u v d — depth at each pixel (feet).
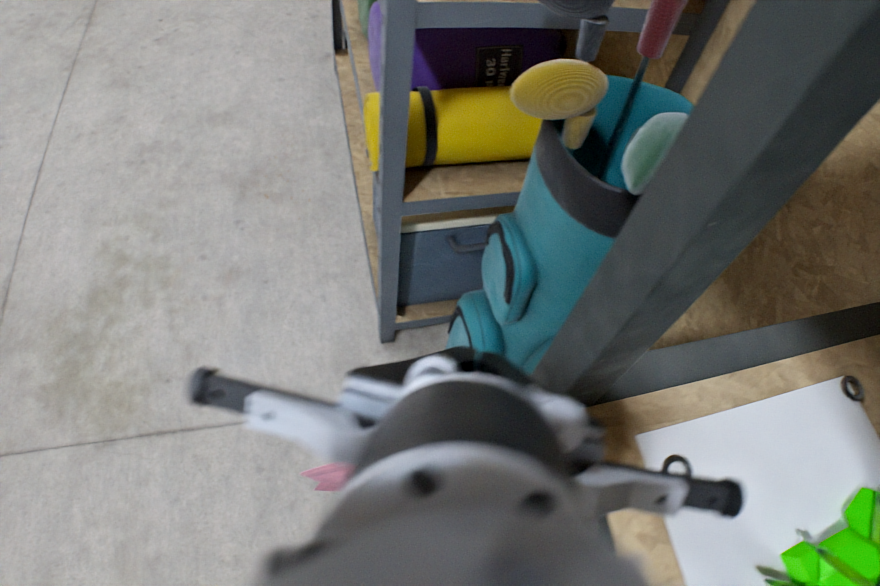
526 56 3.235
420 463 0.282
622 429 1.162
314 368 4.348
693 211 0.600
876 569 0.962
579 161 2.454
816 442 1.189
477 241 3.774
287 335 4.472
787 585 0.937
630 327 0.815
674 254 0.651
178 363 4.215
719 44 2.316
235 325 4.460
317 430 0.475
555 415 0.460
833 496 1.119
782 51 0.428
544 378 1.167
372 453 0.334
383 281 3.682
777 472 1.139
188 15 6.849
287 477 3.864
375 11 3.028
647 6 2.183
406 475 0.285
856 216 1.781
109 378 4.063
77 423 3.833
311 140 5.707
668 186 0.640
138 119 5.646
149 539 3.483
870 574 0.956
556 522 0.168
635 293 0.757
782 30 0.423
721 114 0.524
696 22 2.265
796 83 0.421
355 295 4.751
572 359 1.008
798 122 0.450
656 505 0.477
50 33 6.387
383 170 2.739
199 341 4.341
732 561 1.023
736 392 1.243
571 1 1.664
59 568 3.285
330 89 6.204
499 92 2.973
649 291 0.721
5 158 5.150
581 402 1.149
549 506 0.282
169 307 4.468
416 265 3.868
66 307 4.335
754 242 2.345
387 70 2.196
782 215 2.147
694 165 0.584
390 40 2.066
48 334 4.181
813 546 1.039
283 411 0.490
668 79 2.563
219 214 5.051
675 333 3.092
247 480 3.811
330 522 0.291
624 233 0.763
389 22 1.991
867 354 1.355
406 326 4.370
